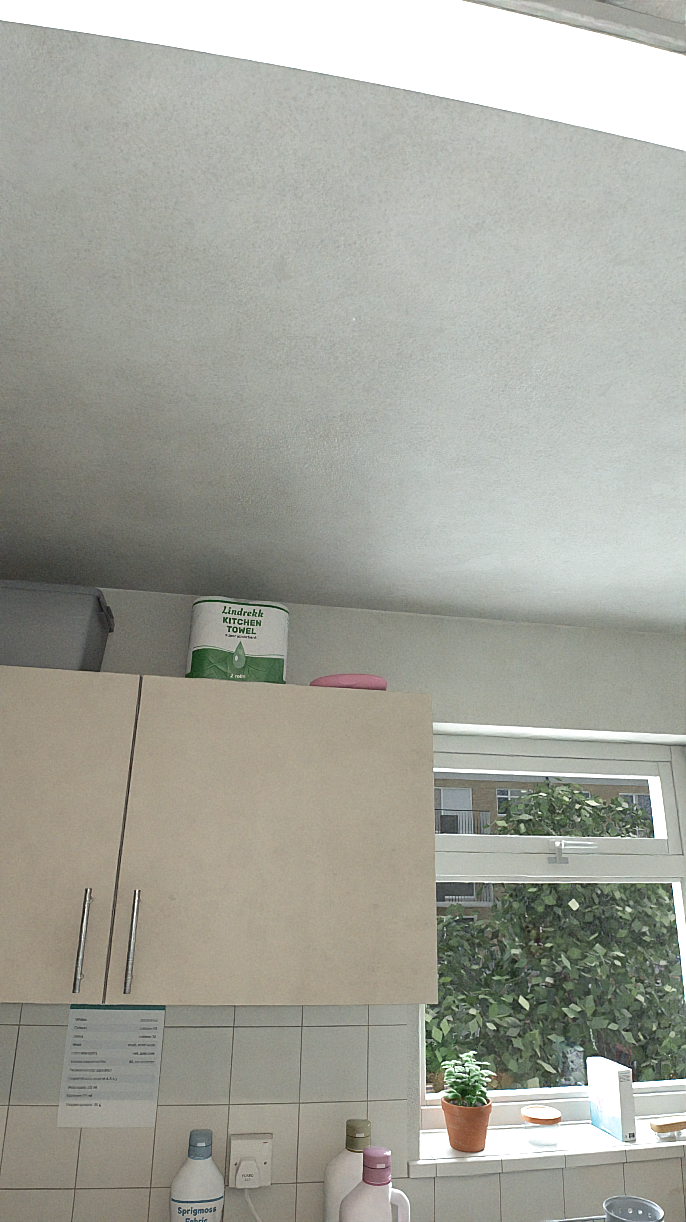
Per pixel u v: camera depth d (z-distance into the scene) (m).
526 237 0.727
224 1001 1.183
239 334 0.878
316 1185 1.362
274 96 0.592
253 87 0.585
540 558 1.505
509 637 1.880
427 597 1.744
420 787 1.374
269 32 0.489
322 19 0.480
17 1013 1.379
